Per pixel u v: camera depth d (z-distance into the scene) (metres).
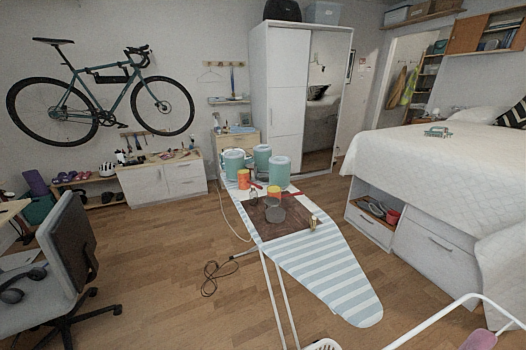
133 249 1.891
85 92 2.202
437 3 2.516
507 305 1.093
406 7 2.823
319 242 0.725
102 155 2.507
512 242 0.943
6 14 1.785
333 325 1.274
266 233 0.771
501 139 1.481
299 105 2.633
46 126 2.194
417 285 1.508
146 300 1.444
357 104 3.728
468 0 2.387
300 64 2.411
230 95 2.798
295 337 1.145
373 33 3.252
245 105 2.936
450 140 1.450
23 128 1.937
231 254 1.813
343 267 0.627
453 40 2.405
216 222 2.231
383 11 3.161
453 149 1.295
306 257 0.665
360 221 2.023
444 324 1.267
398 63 3.701
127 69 2.258
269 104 2.469
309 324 1.282
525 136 1.527
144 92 2.406
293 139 2.816
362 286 0.568
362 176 1.837
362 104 3.774
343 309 0.512
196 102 2.669
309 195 2.714
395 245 1.702
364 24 3.128
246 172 1.053
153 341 1.214
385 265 1.675
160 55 2.319
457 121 2.109
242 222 2.222
